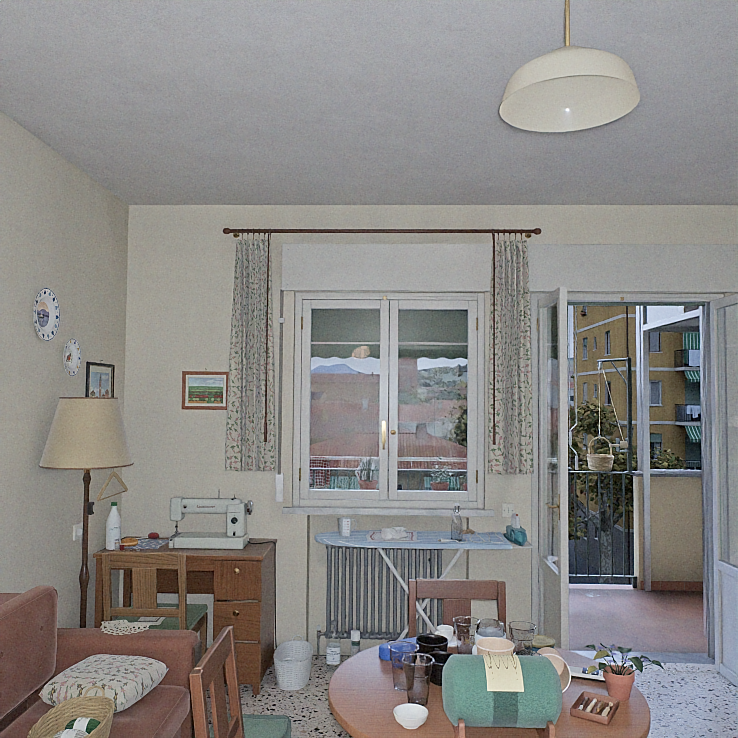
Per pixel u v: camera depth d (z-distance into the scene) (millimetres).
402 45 2392
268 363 4249
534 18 2216
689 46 2382
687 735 3378
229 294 4380
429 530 4412
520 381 4181
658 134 3173
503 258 4197
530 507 4261
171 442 4348
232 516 3994
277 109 2934
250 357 4255
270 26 2277
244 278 4243
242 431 4200
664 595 5800
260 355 4234
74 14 2216
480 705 1716
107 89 2756
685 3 2125
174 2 2143
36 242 3276
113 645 2914
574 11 2174
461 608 2945
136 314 4393
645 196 4139
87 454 3164
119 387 4294
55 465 3146
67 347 3550
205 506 4016
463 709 1718
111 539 3923
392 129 3141
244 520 4012
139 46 2415
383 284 4318
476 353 4327
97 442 3198
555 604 3898
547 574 4099
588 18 2213
